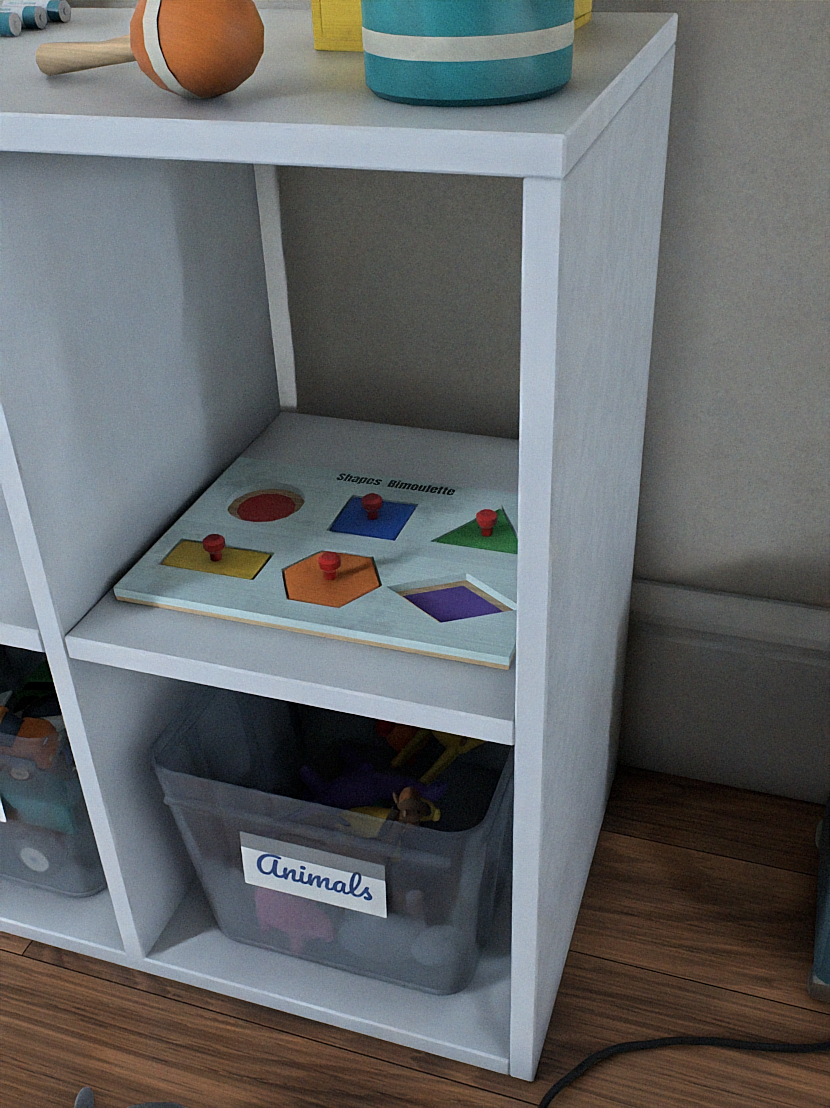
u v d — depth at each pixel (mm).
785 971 889
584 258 542
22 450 661
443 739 1019
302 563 771
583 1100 806
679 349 877
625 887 964
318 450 930
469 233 882
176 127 517
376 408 993
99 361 722
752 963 896
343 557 775
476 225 877
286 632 722
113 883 856
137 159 730
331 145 498
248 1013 875
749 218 810
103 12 833
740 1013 859
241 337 904
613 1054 835
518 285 892
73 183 670
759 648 975
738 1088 809
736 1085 811
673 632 995
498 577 748
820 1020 852
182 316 812
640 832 1015
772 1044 831
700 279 844
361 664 692
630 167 636
